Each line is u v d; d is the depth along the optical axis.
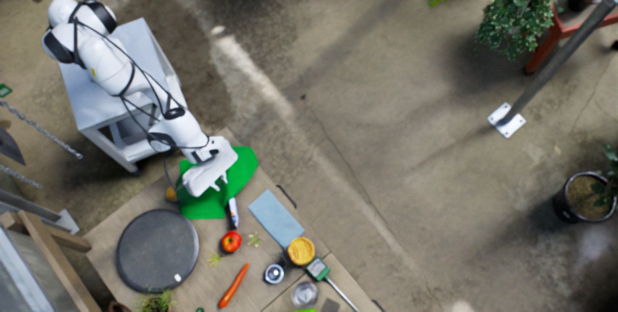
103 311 2.596
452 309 2.560
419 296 2.582
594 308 2.545
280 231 1.889
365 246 2.662
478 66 2.950
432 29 3.027
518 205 2.706
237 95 2.932
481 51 2.977
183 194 0.309
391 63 2.968
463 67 2.950
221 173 1.819
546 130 2.826
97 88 2.210
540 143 2.804
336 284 1.832
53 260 1.422
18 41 3.069
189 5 3.115
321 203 2.735
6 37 3.079
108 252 1.885
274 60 2.992
